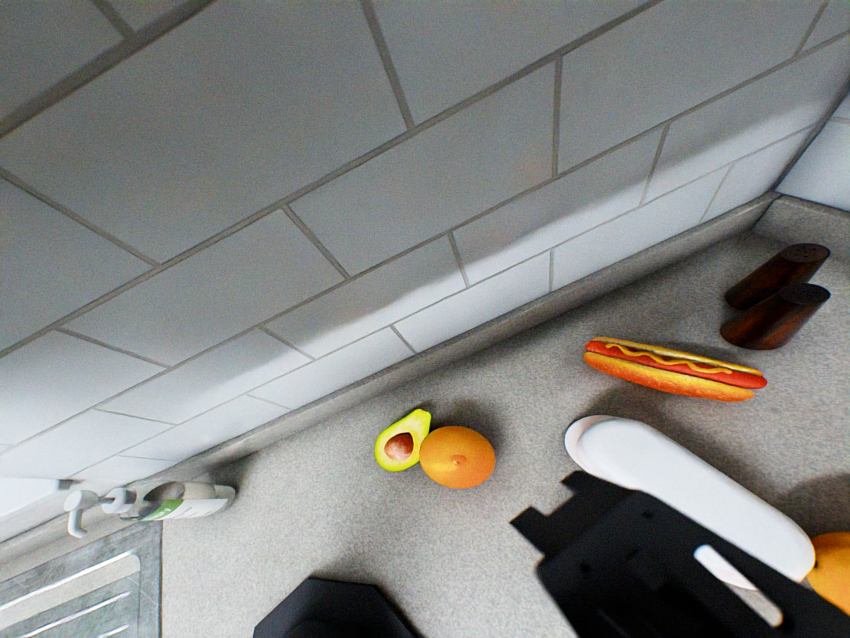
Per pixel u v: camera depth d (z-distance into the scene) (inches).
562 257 14.97
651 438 12.14
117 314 9.98
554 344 18.03
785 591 3.48
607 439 12.61
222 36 5.93
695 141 11.72
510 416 16.71
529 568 13.14
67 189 7.05
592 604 3.35
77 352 10.68
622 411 15.06
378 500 16.70
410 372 18.85
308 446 19.96
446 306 15.24
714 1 8.09
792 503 11.60
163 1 5.40
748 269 16.61
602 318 17.89
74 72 5.72
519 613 12.50
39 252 7.89
